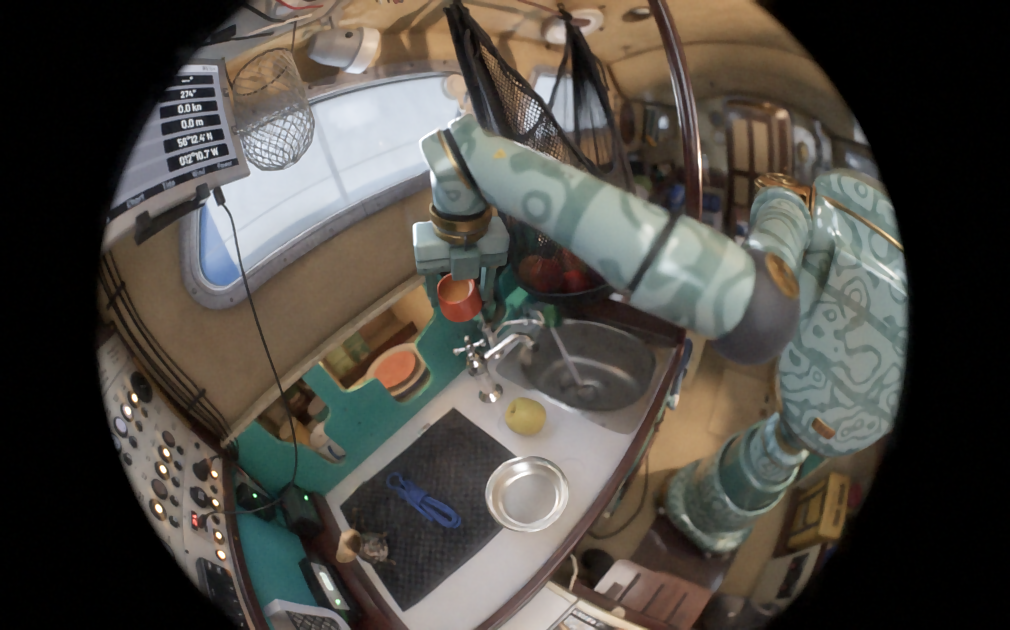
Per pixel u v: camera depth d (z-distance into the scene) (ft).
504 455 1.660
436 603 0.912
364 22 0.717
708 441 3.475
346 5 0.512
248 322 1.095
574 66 1.495
